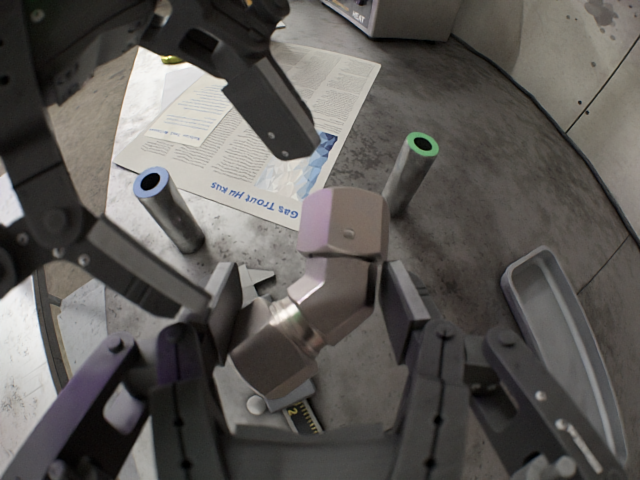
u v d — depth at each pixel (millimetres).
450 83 333
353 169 233
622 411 133
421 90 311
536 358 55
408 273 104
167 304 64
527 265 200
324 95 283
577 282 198
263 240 196
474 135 278
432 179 236
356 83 301
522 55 349
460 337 66
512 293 172
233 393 146
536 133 306
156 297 62
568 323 176
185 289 64
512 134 292
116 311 160
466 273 195
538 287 192
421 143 163
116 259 51
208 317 76
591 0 180
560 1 228
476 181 242
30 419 190
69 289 987
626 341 168
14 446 162
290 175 224
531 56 333
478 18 394
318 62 321
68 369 821
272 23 76
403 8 317
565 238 221
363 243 101
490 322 177
